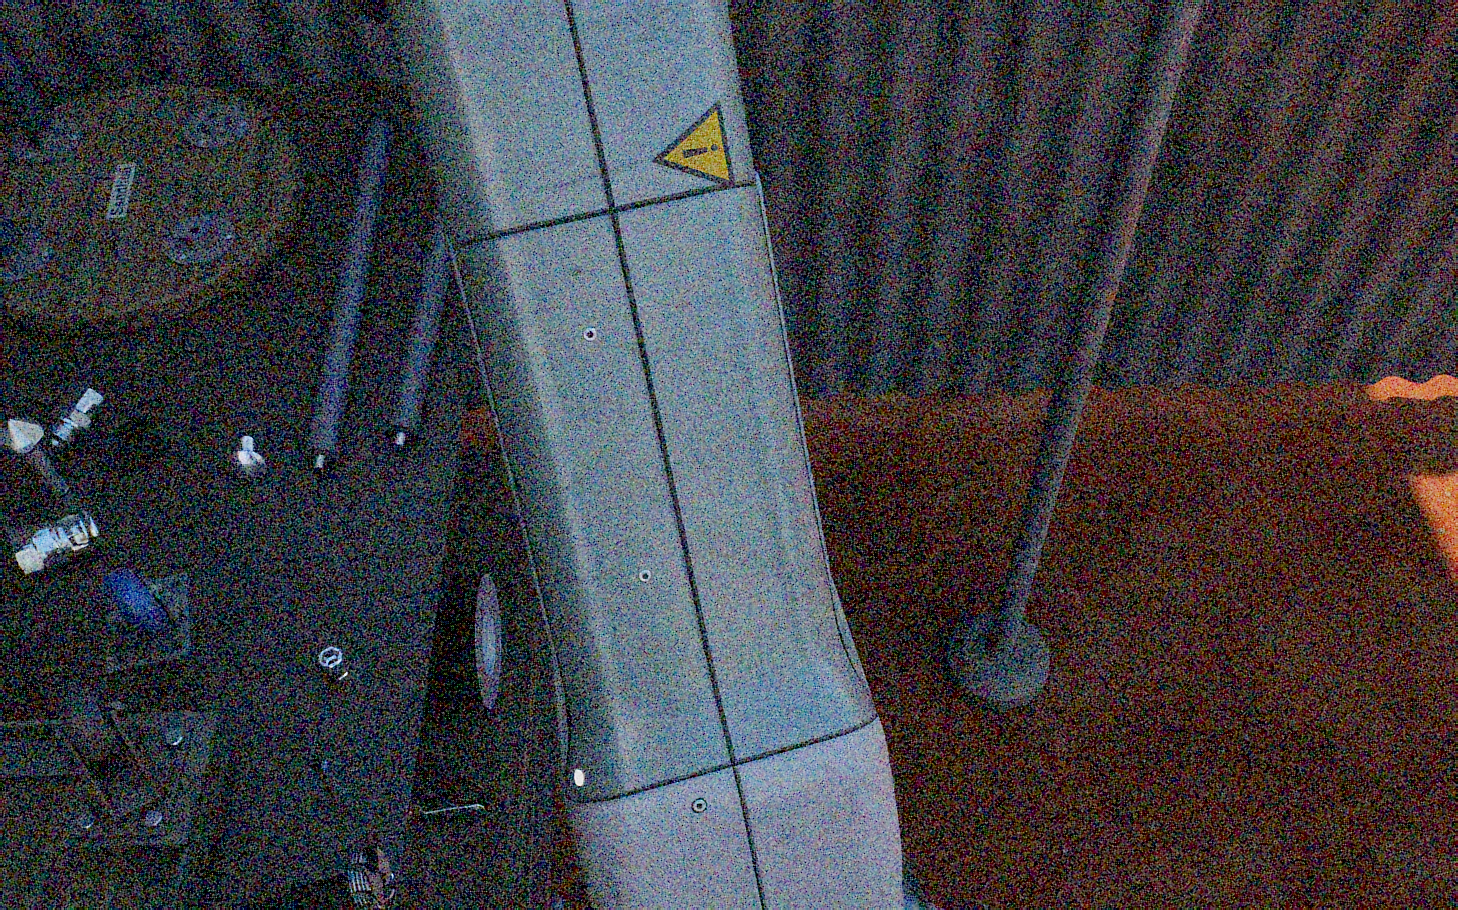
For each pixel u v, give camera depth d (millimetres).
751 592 350
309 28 1546
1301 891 1681
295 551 996
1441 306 1974
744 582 349
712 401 332
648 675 350
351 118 1287
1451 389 2147
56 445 1051
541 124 303
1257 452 2081
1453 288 1942
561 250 313
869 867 377
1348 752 1788
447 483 1031
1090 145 1711
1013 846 1720
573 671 350
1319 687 1844
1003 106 1655
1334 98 1649
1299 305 1948
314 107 1297
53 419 1044
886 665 1875
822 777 361
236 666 941
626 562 340
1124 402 2144
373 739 906
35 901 832
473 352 2005
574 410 325
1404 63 1616
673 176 313
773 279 336
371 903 815
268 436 1061
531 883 1598
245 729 912
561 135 305
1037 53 1587
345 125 1281
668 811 354
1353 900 1674
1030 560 1616
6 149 1228
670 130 310
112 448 1057
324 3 1530
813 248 1841
